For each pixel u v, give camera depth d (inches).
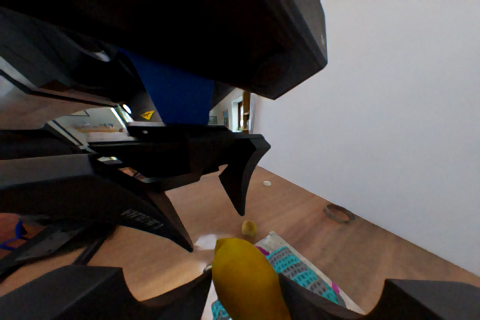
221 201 16.87
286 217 13.73
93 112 88.97
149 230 2.15
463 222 8.08
